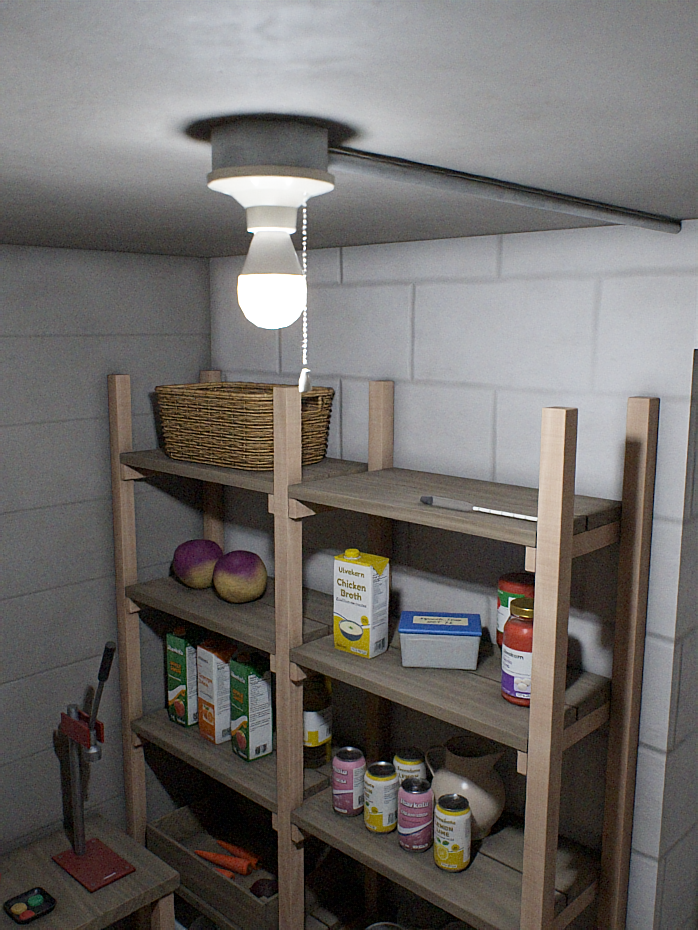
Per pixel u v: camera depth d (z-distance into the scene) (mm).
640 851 1536
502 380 1628
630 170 932
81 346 1961
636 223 1260
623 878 1538
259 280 755
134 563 2079
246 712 1898
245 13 467
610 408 1484
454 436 1720
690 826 1613
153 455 1979
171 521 2194
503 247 1594
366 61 552
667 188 1050
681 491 1414
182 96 638
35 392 1894
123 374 2010
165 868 1910
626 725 1484
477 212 1289
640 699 1505
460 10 461
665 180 993
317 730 1875
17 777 1963
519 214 1309
